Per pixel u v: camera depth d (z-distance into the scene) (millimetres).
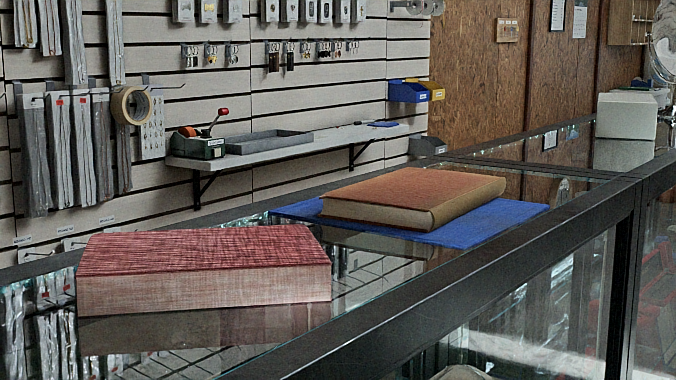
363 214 879
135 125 2134
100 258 639
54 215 1960
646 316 1683
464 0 3691
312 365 521
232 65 2414
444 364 1396
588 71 5257
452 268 724
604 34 5439
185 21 2191
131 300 601
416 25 3281
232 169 2470
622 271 1158
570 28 4884
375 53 3054
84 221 2036
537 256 841
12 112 1834
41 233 1936
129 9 2072
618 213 1077
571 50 4945
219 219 901
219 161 2157
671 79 5973
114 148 2086
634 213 1146
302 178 2789
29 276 693
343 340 557
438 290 664
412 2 3099
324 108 2846
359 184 964
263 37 2514
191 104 2294
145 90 2052
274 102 2596
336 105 2905
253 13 2463
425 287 671
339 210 894
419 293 656
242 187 2518
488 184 971
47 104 1883
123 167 2095
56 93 1880
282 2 2550
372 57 3040
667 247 2062
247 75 2474
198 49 2232
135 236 706
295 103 2687
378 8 3033
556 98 4831
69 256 754
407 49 3246
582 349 1279
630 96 1683
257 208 956
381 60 3117
